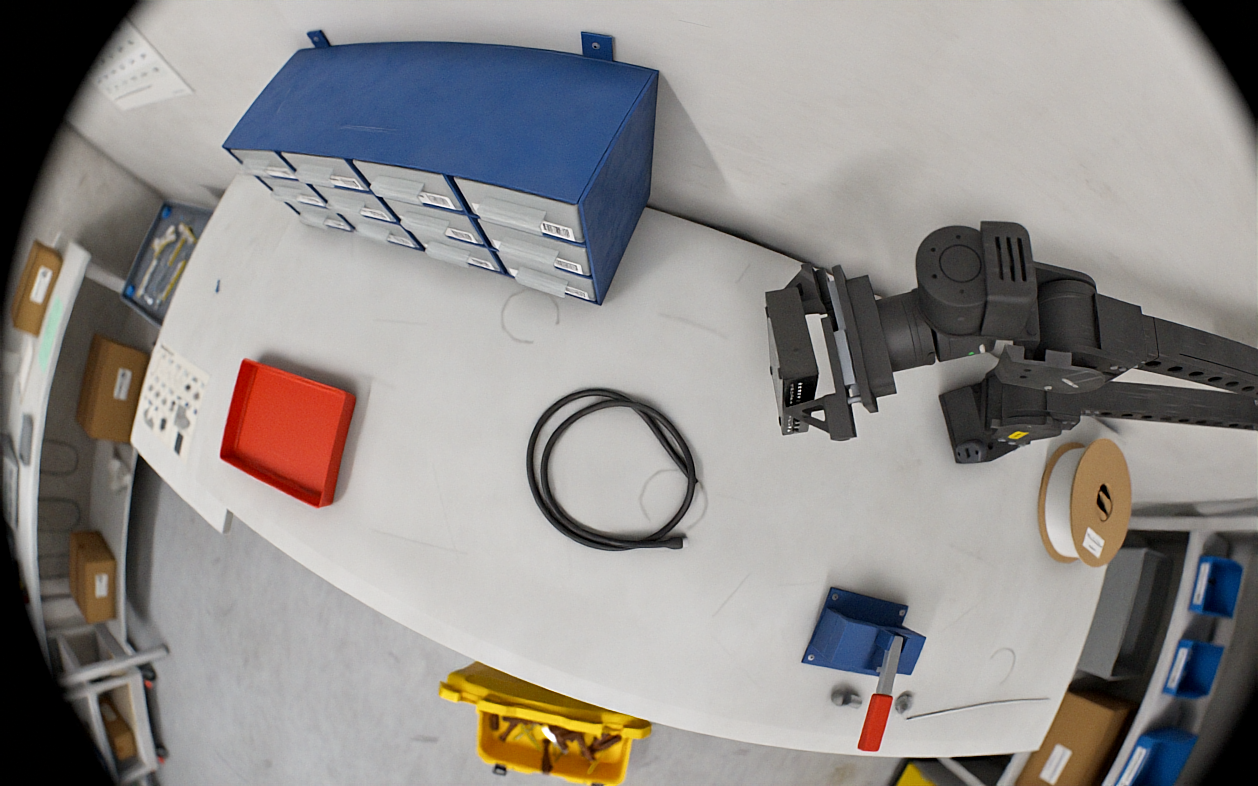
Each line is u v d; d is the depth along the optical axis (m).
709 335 0.523
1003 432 0.401
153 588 1.149
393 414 0.489
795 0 0.225
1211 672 0.407
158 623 1.121
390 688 1.220
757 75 0.311
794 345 0.310
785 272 0.541
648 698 0.457
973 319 0.228
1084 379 0.216
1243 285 0.167
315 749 1.133
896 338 0.287
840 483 0.505
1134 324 0.192
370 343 0.500
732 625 0.475
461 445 0.489
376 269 0.515
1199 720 0.389
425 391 0.495
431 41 0.338
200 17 0.224
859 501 0.503
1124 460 0.463
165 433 0.620
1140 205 0.212
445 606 0.460
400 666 1.238
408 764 1.169
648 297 0.526
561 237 0.377
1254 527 0.363
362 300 0.508
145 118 0.462
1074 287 0.216
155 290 0.737
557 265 0.443
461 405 0.496
